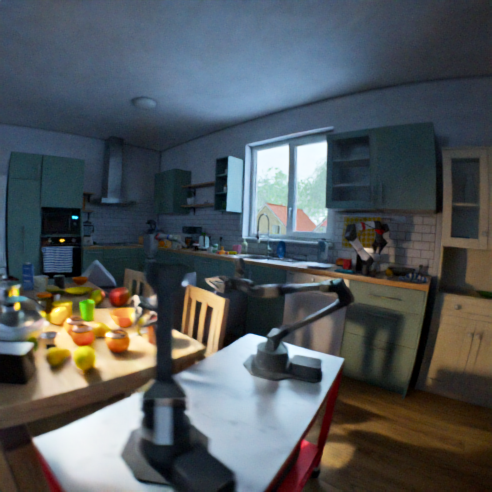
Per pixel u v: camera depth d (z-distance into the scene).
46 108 2.799
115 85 2.433
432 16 1.040
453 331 1.524
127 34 1.643
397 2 1.044
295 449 0.570
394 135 1.831
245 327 2.663
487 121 1.454
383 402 1.624
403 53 1.523
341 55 1.755
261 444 0.560
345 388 1.862
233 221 3.662
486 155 1.287
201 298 1.523
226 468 0.435
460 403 1.417
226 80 2.370
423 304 1.554
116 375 0.763
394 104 2.047
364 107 2.268
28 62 1.797
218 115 3.249
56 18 1.337
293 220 3.102
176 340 1.063
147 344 1.007
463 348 1.453
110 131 3.814
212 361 0.992
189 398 0.747
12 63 1.751
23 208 2.976
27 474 0.917
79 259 3.569
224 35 1.685
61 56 1.811
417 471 0.953
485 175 1.312
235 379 0.865
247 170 3.502
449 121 1.705
